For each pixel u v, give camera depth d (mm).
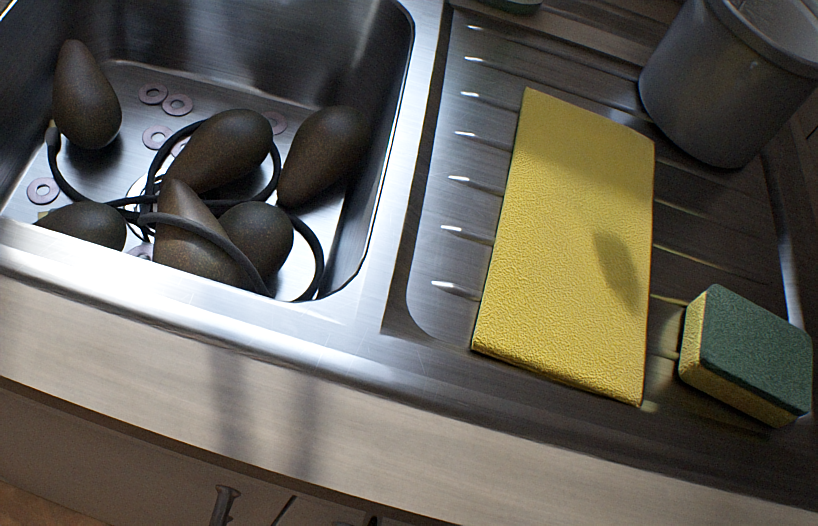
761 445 339
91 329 387
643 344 380
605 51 533
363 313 392
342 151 587
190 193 509
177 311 390
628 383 363
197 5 634
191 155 592
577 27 549
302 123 617
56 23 626
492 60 523
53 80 652
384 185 442
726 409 360
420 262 418
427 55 513
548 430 350
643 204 440
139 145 655
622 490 333
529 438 352
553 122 474
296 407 363
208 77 701
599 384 362
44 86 638
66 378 370
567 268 407
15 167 625
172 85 700
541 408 359
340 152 587
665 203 447
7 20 546
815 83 372
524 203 432
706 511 322
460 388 366
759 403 340
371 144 591
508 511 330
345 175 639
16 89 591
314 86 666
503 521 327
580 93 504
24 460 748
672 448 342
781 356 343
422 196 444
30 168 639
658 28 554
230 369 375
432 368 373
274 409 363
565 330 381
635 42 543
